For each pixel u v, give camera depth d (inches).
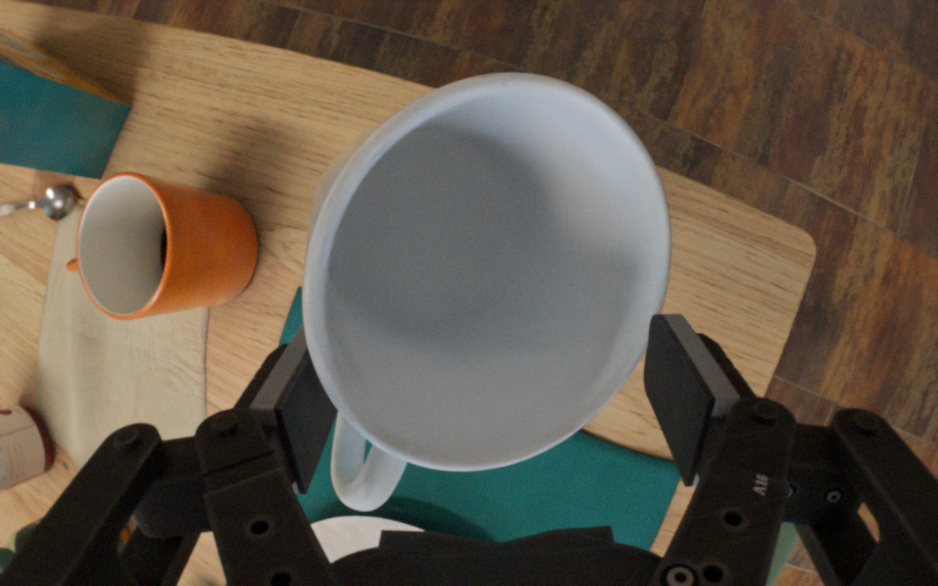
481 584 2.15
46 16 14.70
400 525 12.06
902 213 35.53
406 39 42.11
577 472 12.01
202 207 10.92
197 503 3.07
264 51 13.06
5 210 14.98
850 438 2.69
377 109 12.58
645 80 39.01
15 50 11.22
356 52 42.90
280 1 43.99
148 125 13.84
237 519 2.22
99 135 13.27
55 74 11.51
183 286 10.30
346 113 12.72
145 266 12.23
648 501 11.74
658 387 4.45
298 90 12.93
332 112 12.79
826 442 2.89
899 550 2.01
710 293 11.45
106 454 2.85
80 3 48.78
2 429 13.38
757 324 11.28
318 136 12.87
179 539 3.12
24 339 15.32
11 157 10.63
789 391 38.03
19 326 15.35
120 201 10.75
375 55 42.63
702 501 2.21
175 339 13.88
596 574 2.15
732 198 11.28
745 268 11.28
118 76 14.03
